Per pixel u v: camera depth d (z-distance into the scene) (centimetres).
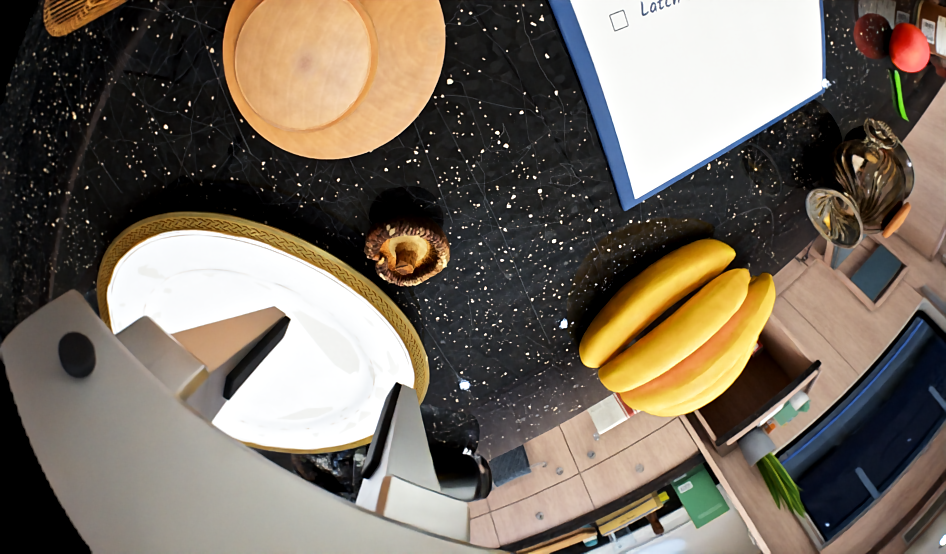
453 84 16.1
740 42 18.7
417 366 23.2
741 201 27.6
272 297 18.0
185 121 12.0
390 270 19.1
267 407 22.9
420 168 18.0
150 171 12.2
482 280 23.4
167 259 13.4
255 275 16.3
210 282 16.0
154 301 14.7
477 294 23.9
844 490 197.7
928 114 93.2
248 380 20.8
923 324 234.9
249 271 15.9
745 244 31.3
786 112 23.2
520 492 126.7
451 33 14.8
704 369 24.2
